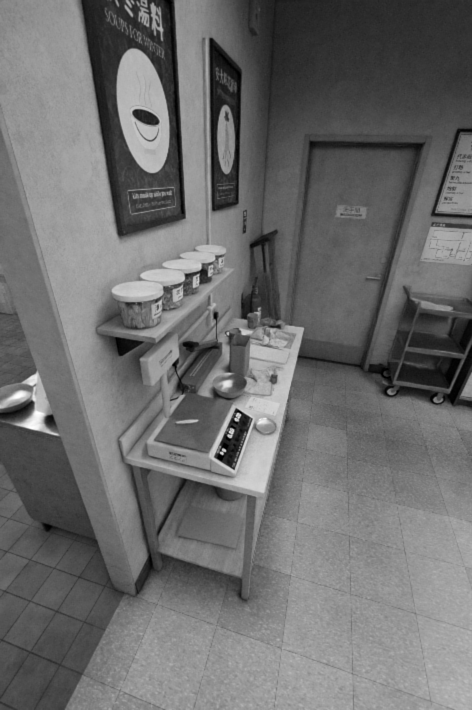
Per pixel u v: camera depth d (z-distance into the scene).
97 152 0.852
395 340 3.128
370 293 3.106
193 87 1.303
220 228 1.891
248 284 2.841
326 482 2.166
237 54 1.713
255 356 1.888
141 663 1.342
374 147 2.553
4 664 1.326
